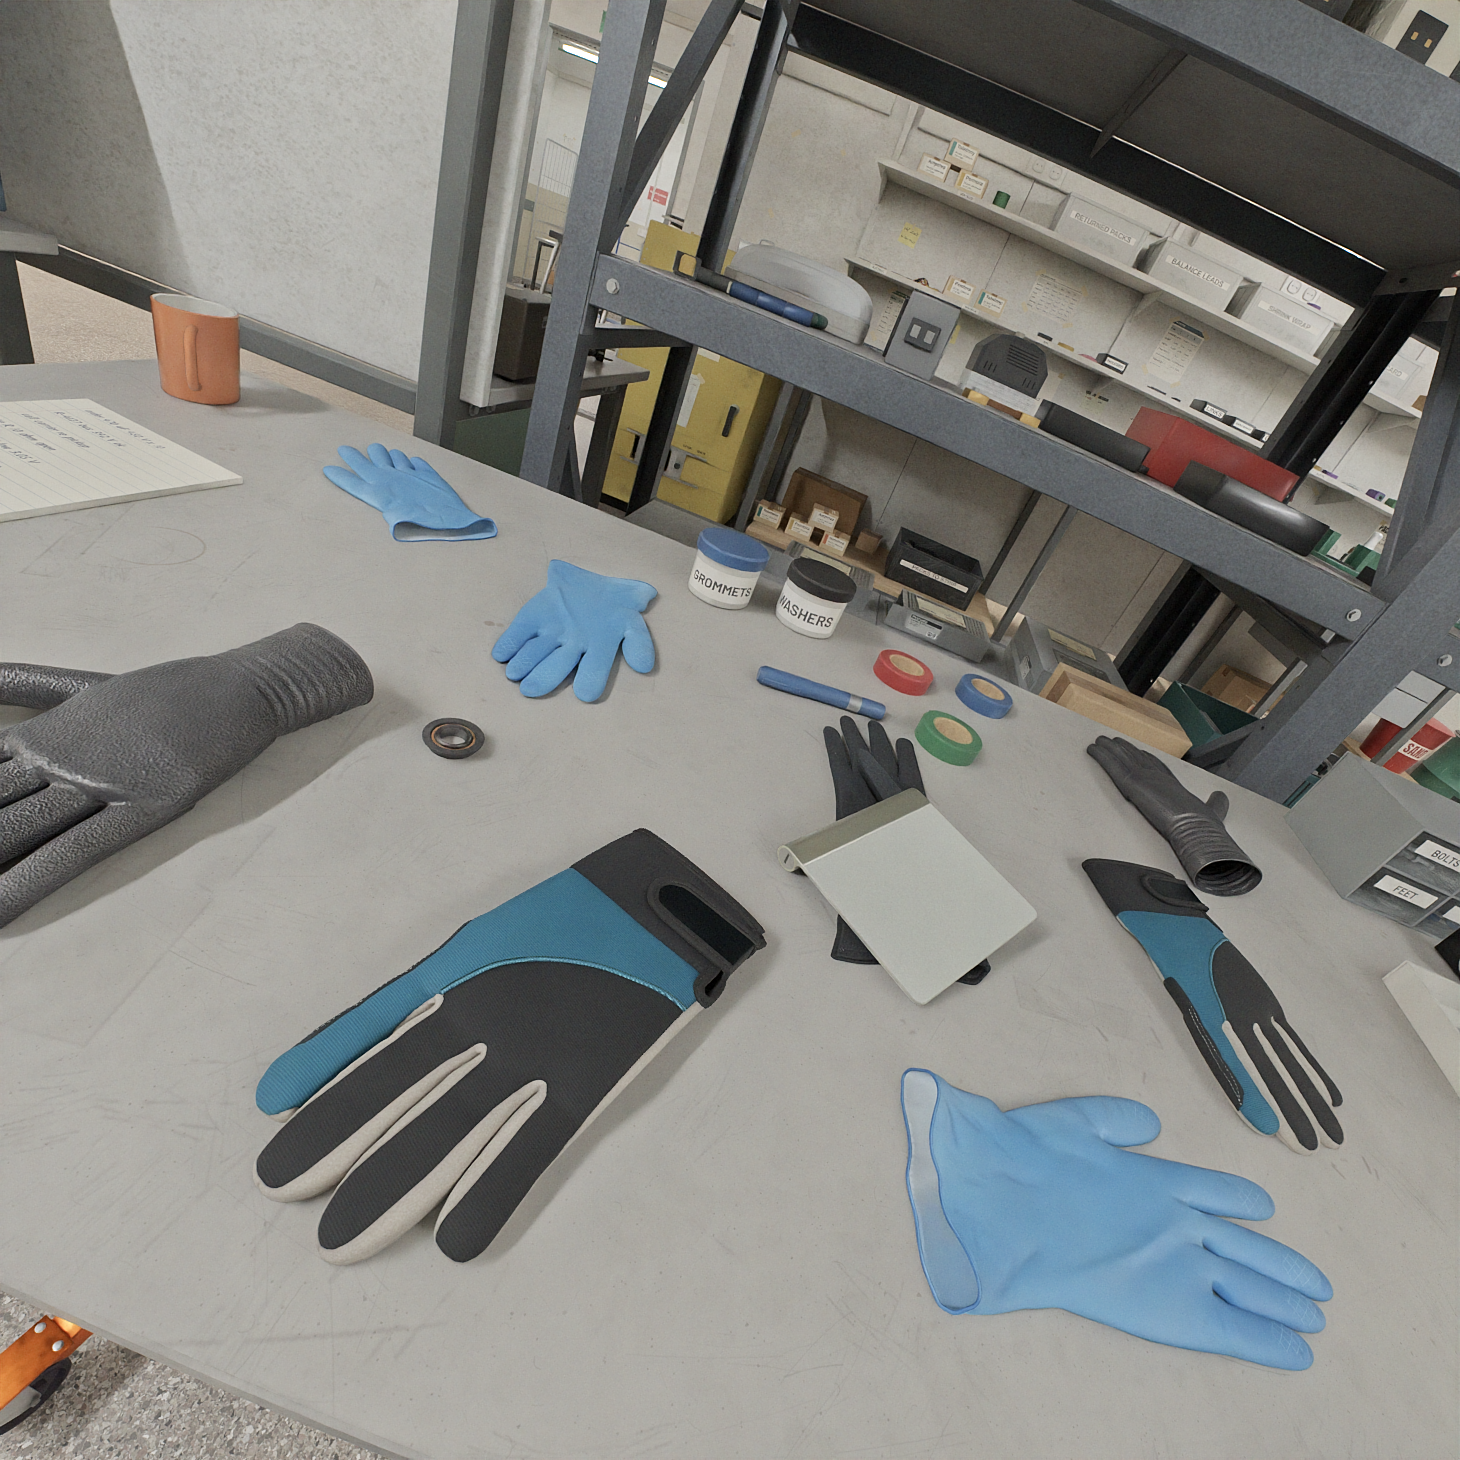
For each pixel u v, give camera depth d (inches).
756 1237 10.55
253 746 13.55
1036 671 49.63
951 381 117.77
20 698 12.48
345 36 26.98
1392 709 105.40
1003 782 25.57
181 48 28.13
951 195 97.77
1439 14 26.23
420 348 33.30
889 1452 8.83
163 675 13.30
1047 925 19.61
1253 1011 18.16
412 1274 8.67
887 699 27.70
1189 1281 11.72
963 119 42.89
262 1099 9.28
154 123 29.90
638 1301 9.33
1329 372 46.66
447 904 13.44
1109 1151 13.51
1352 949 24.86
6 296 30.37
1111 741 30.76
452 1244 8.75
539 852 15.35
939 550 127.45
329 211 30.69
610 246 32.90
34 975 9.71
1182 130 36.80
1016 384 45.80
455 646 20.42
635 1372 8.66
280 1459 24.79
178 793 12.10
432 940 12.71
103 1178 8.23
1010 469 33.53
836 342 35.52
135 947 10.59
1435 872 28.00
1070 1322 10.99
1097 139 41.81
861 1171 12.00
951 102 42.33
